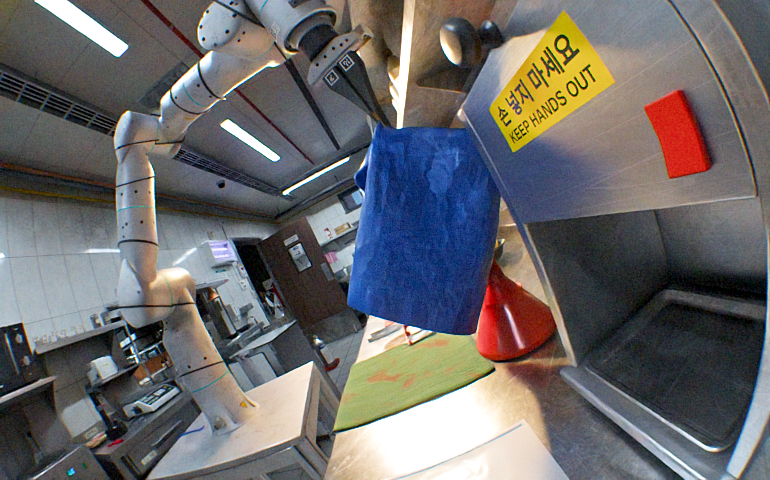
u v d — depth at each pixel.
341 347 4.068
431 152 0.359
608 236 0.257
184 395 1.113
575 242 0.256
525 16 0.110
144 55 0.893
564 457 0.182
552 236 0.255
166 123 0.478
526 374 0.342
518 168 0.212
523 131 0.177
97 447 0.539
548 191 0.186
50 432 0.351
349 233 5.749
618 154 0.107
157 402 0.997
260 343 1.733
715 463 0.054
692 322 0.182
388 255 0.332
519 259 0.895
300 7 0.288
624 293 0.258
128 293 0.426
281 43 0.324
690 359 0.150
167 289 0.512
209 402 0.500
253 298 3.462
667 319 0.217
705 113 0.051
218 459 0.371
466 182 0.353
